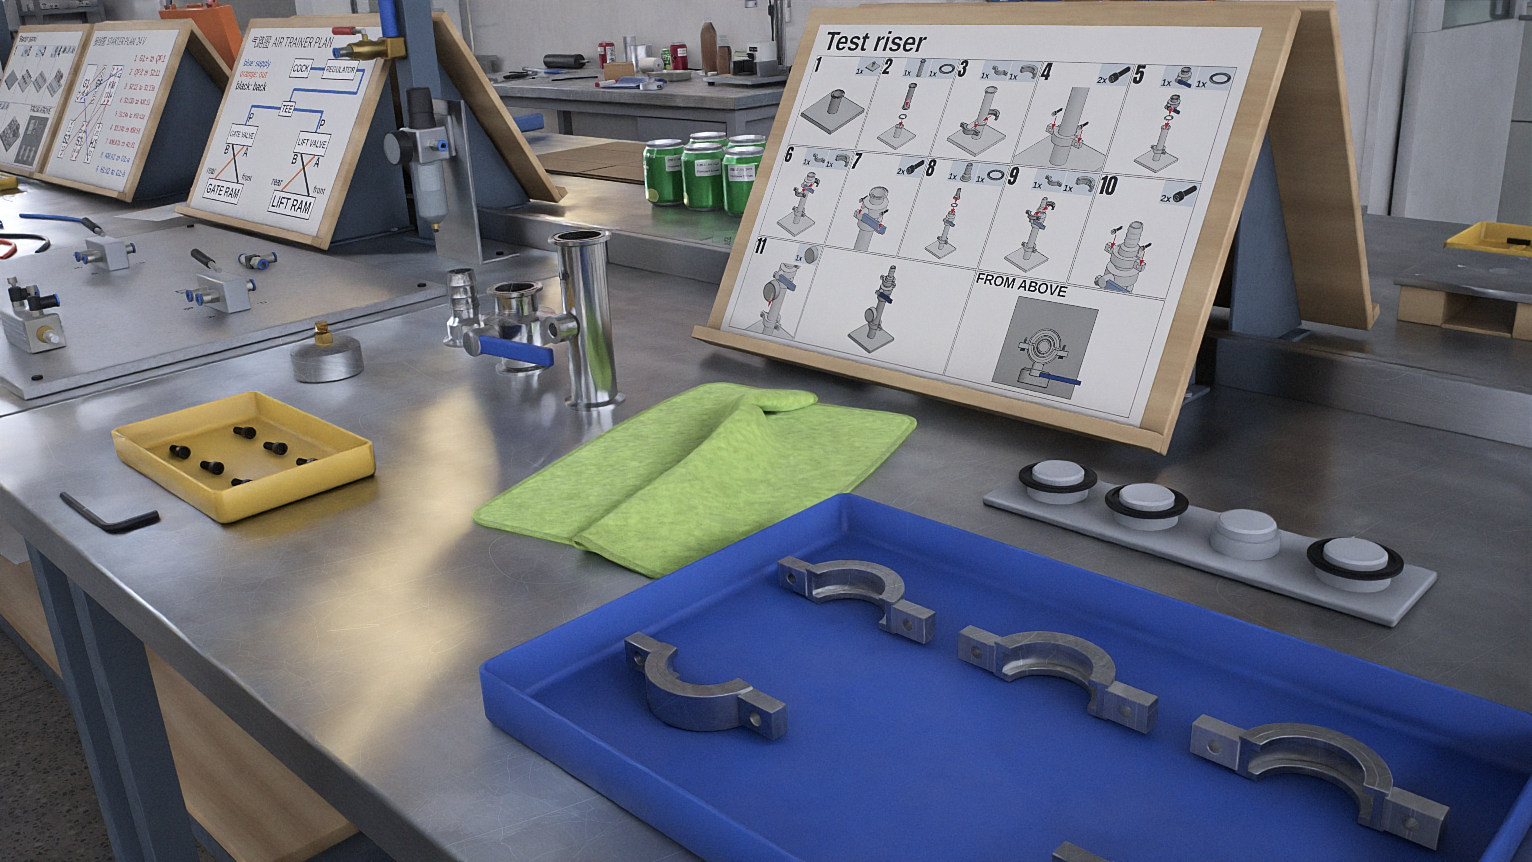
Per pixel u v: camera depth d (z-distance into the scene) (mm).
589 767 546
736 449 884
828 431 953
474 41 6017
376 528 827
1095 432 877
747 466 876
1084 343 913
